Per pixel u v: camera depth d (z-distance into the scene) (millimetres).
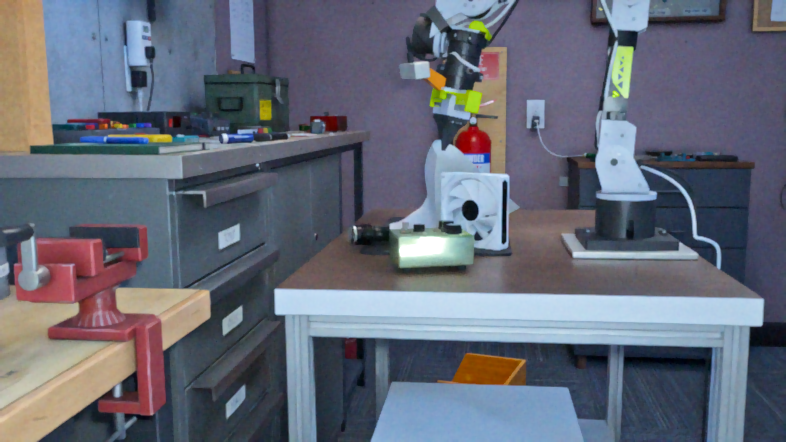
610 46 1170
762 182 3020
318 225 1929
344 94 3189
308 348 992
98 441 1106
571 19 3025
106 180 1045
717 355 949
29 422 543
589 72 3046
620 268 1085
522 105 3099
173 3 2238
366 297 961
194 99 2402
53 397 573
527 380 2730
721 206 2658
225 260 1261
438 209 1378
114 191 1046
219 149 1193
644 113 3041
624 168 1191
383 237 1275
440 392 1367
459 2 1225
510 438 1171
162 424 833
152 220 1045
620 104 1176
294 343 994
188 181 1103
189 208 1109
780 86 2959
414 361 2951
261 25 3111
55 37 1639
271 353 1530
